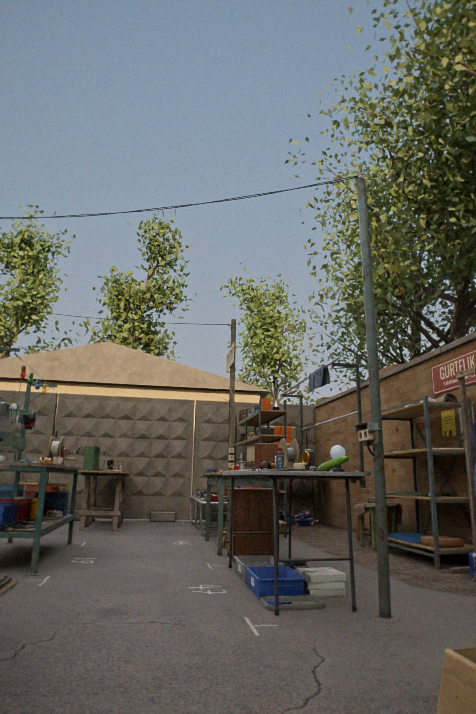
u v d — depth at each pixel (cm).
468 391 414.0
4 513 331.3
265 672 165.0
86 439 741.8
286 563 342.7
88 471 593.2
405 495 422.7
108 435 749.0
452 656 113.3
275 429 773.7
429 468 383.7
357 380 289.0
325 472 256.2
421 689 150.0
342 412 697.7
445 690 111.7
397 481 525.8
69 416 746.5
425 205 798.7
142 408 769.3
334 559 251.7
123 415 760.2
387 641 198.1
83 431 743.1
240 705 139.4
